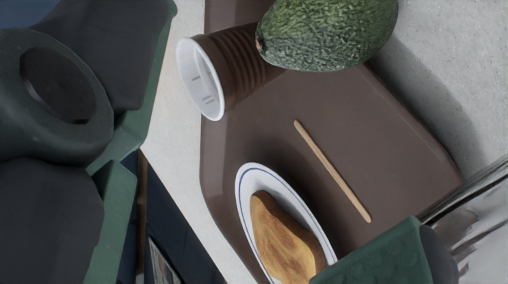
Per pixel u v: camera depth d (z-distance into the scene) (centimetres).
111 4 10.1
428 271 13.1
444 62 49.0
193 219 108.6
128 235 264.0
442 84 50.1
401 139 56.0
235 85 60.6
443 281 13.1
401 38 51.7
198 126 91.4
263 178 75.8
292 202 72.6
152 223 250.2
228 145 84.9
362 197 64.4
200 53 59.8
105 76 8.9
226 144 85.2
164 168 110.2
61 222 7.1
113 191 7.9
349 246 70.2
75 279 6.8
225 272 106.3
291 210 76.1
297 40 46.5
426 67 50.7
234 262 101.2
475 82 47.3
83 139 7.8
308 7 46.2
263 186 77.1
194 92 65.7
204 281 227.7
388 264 13.6
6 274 6.4
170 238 239.3
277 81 68.7
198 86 65.9
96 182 8.1
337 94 60.9
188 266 235.1
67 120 7.8
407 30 50.8
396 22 51.4
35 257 6.7
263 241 80.1
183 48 64.0
